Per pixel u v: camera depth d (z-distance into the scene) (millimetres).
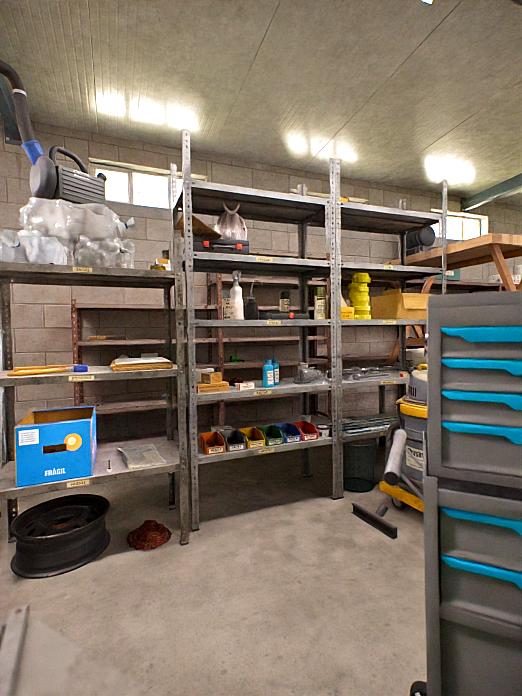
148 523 1830
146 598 1414
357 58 2480
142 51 2347
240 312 1966
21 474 1514
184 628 1268
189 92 2705
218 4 2070
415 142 3484
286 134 3251
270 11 2124
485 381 686
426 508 671
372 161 3775
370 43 2371
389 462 750
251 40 2302
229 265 2220
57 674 329
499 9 2204
